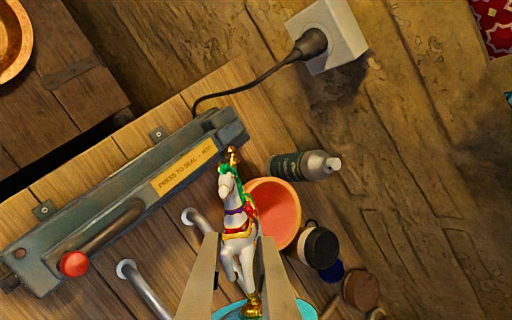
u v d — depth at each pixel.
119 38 1.019
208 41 0.724
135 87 1.140
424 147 0.506
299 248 0.585
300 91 0.614
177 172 0.476
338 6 0.450
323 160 0.548
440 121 0.463
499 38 0.298
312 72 0.525
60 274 0.384
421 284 0.687
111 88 0.897
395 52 0.451
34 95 0.812
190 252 0.576
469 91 0.416
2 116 0.780
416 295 0.719
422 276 0.671
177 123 0.579
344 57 0.470
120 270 0.518
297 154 0.592
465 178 0.487
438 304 0.686
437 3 0.389
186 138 0.546
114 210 0.424
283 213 0.591
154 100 1.094
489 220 0.500
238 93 0.639
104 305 0.508
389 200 0.623
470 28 0.380
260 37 0.611
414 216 0.597
